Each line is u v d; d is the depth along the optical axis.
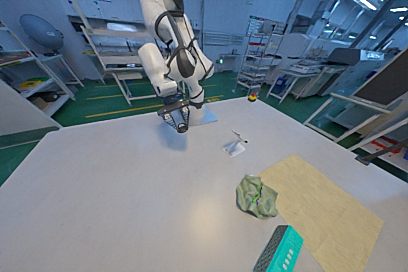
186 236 0.336
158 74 0.351
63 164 0.484
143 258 0.295
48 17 2.248
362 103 1.238
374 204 0.438
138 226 0.346
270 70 3.619
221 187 0.458
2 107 1.052
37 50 2.316
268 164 0.560
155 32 0.421
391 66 1.059
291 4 4.320
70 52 2.702
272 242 0.321
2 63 1.248
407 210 0.425
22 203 0.365
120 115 1.949
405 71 1.004
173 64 0.386
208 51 4.164
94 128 0.677
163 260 0.295
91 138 0.613
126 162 0.516
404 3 4.855
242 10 3.726
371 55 2.980
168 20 0.381
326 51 2.144
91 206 0.376
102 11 2.502
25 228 0.319
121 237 0.324
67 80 2.927
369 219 0.396
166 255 0.303
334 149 0.673
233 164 0.547
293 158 0.599
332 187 0.484
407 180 1.292
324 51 2.168
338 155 0.636
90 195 0.401
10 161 1.154
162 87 0.322
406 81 1.010
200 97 0.701
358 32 7.904
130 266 0.283
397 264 0.309
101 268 0.276
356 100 1.276
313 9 4.915
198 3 3.127
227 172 0.512
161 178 0.470
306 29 5.266
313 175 0.526
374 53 3.094
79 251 0.295
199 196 0.426
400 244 0.344
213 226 0.359
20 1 2.004
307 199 0.440
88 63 2.974
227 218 0.378
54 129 1.383
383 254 0.325
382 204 0.439
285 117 0.936
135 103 2.314
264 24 2.142
